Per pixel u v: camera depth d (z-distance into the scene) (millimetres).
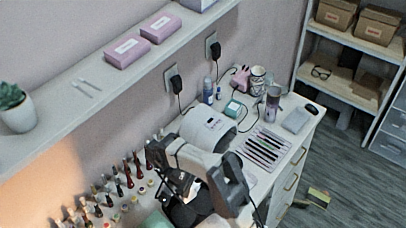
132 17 1017
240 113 1473
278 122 1439
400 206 2127
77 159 1093
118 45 924
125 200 1215
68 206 1158
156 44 971
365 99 2251
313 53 2595
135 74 889
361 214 2097
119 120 1177
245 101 1522
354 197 2172
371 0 2166
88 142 1100
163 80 1281
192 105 1512
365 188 2213
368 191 2198
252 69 1479
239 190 753
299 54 2316
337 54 2524
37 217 1062
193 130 1291
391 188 2209
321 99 2506
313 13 2327
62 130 772
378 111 2172
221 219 1162
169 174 907
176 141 831
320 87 2360
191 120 1307
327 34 2101
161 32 960
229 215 744
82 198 1137
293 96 1538
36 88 862
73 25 869
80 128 1044
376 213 2100
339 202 2152
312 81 2375
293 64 2466
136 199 1194
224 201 724
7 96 702
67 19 848
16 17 750
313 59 2527
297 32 2237
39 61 836
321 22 2132
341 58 2420
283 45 2135
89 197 1230
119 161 1282
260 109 1489
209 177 709
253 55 1838
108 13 940
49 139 754
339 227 2046
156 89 1271
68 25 858
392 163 2333
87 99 832
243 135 1397
